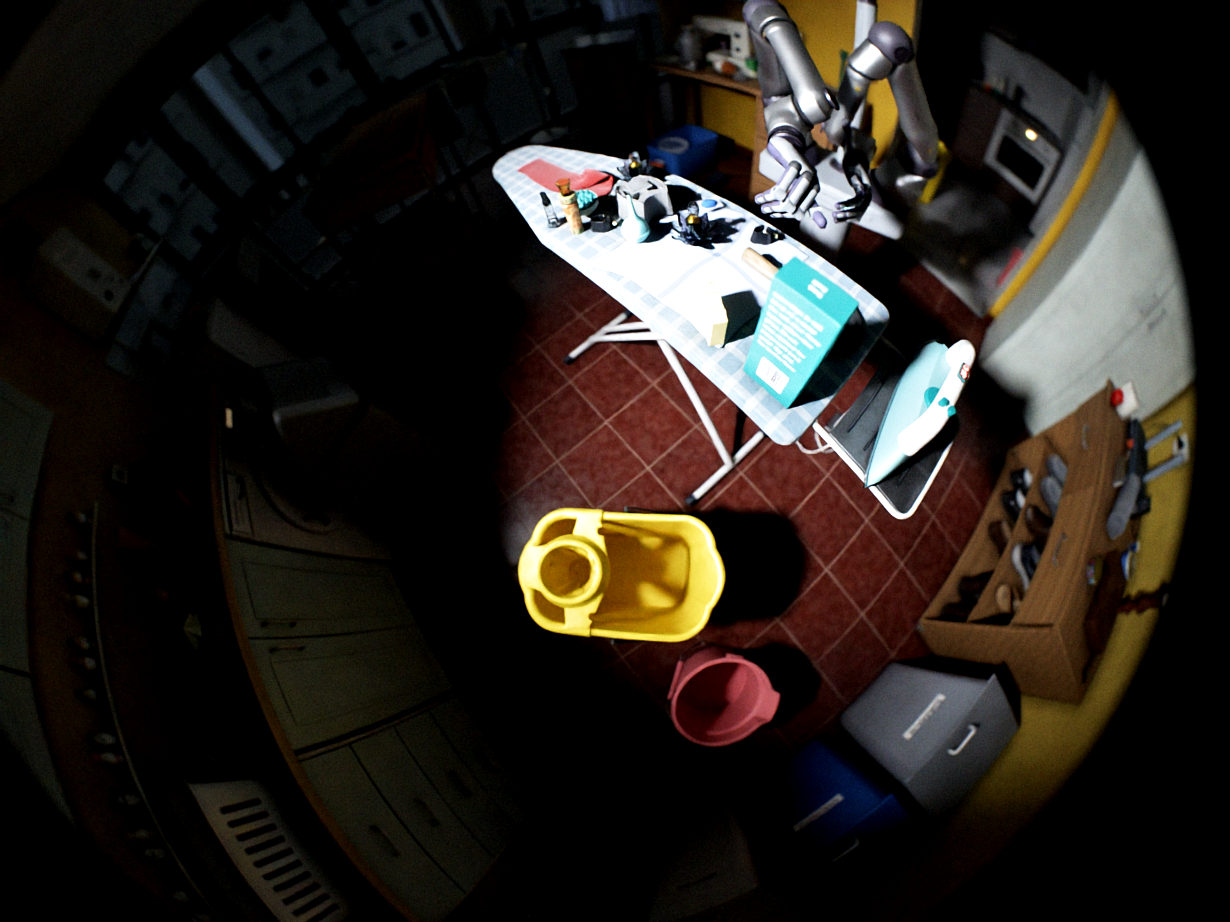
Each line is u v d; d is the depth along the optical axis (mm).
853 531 1018
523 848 748
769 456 1238
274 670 570
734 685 928
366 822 383
